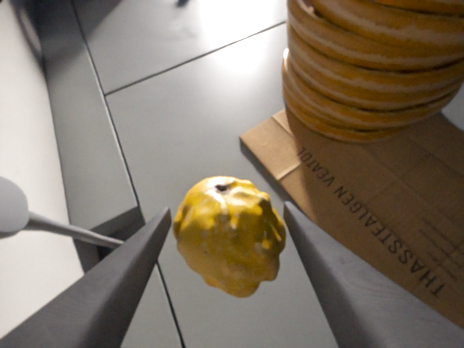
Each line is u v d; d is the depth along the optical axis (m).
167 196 0.230
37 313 0.054
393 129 0.220
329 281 0.065
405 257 0.185
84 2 0.420
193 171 0.241
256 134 0.251
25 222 0.106
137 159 0.253
